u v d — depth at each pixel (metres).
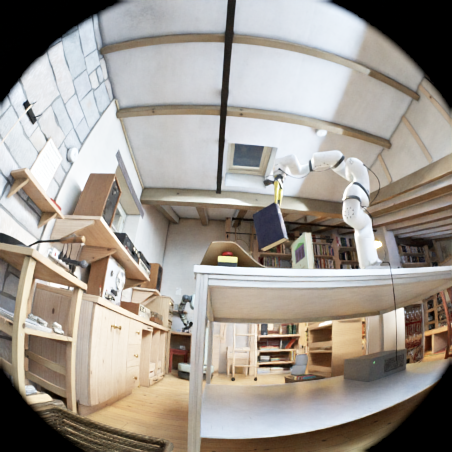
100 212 1.382
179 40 1.298
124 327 1.489
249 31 1.273
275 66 1.576
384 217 3.552
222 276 0.786
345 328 2.175
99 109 1.660
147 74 1.660
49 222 1.238
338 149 2.386
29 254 0.628
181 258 4.966
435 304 4.230
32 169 0.975
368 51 1.184
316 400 0.964
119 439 0.408
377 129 1.987
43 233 1.184
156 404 1.446
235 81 1.762
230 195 3.249
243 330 4.368
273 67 1.588
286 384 1.581
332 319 1.892
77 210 1.363
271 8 1.035
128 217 3.248
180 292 4.643
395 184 2.042
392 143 2.014
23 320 0.554
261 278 0.786
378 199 2.402
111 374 1.167
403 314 1.973
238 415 0.815
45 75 0.793
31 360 0.861
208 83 1.791
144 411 1.208
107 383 1.083
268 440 0.844
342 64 1.345
